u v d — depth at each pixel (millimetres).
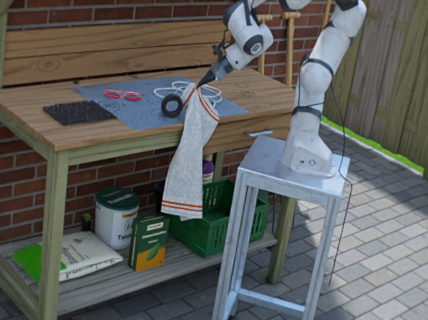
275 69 4073
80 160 2615
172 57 3475
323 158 2831
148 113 2904
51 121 2666
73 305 2861
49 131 2584
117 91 3013
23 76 2958
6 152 3076
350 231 4399
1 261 3071
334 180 2825
